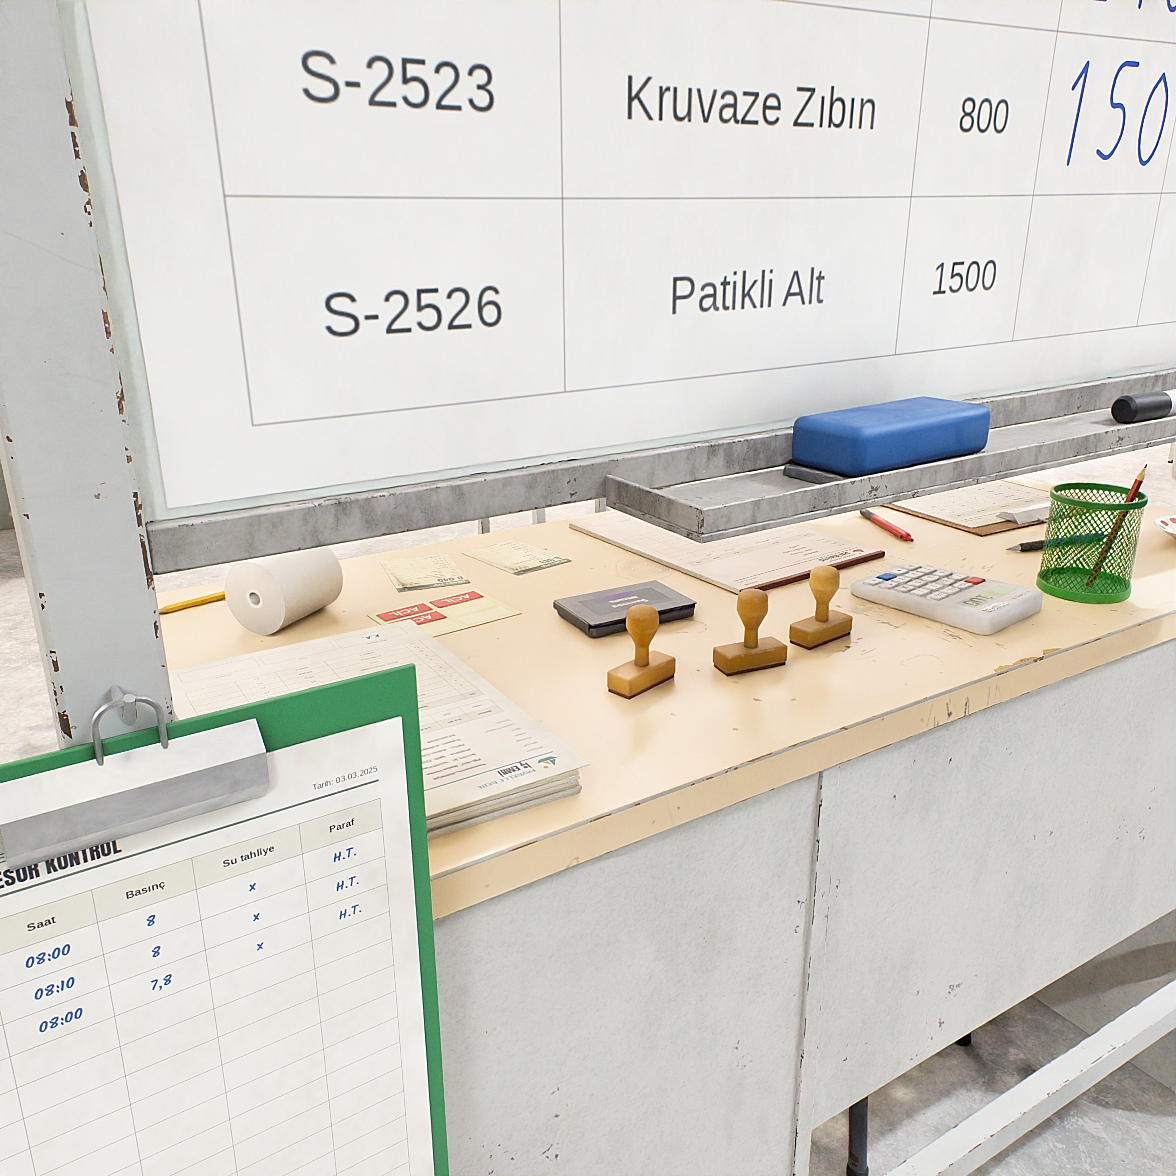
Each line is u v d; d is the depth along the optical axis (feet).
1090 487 3.332
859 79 1.713
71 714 1.282
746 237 1.679
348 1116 1.593
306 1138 1.561
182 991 1.383
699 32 1.528
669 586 3.382
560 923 2.133
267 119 1.245
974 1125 3.094
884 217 1.830
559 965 2.165
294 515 1.383
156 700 1.333
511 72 1.391
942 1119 4.429
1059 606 3.184
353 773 1.432
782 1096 2.752
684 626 3.051
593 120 1.475
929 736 2.661
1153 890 3.640
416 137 1.346
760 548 3.694
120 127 1.167
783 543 3.748
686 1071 2.499
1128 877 3.508
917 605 3.101
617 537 3.835
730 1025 2.544
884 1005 2.903
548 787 2.119
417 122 1.342
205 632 3.039
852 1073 2.910
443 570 3.544
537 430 1.567
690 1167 2.615
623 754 2.329
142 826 1.278
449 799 2.039
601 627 2.983
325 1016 1.519
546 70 1.417
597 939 2.206
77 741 1.295
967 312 2.019
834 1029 2.800
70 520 1.219
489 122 1.393
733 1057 2.587
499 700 2.452
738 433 1.790
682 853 2.276
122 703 1.232
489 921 2.026
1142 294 2.311
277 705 1.348
